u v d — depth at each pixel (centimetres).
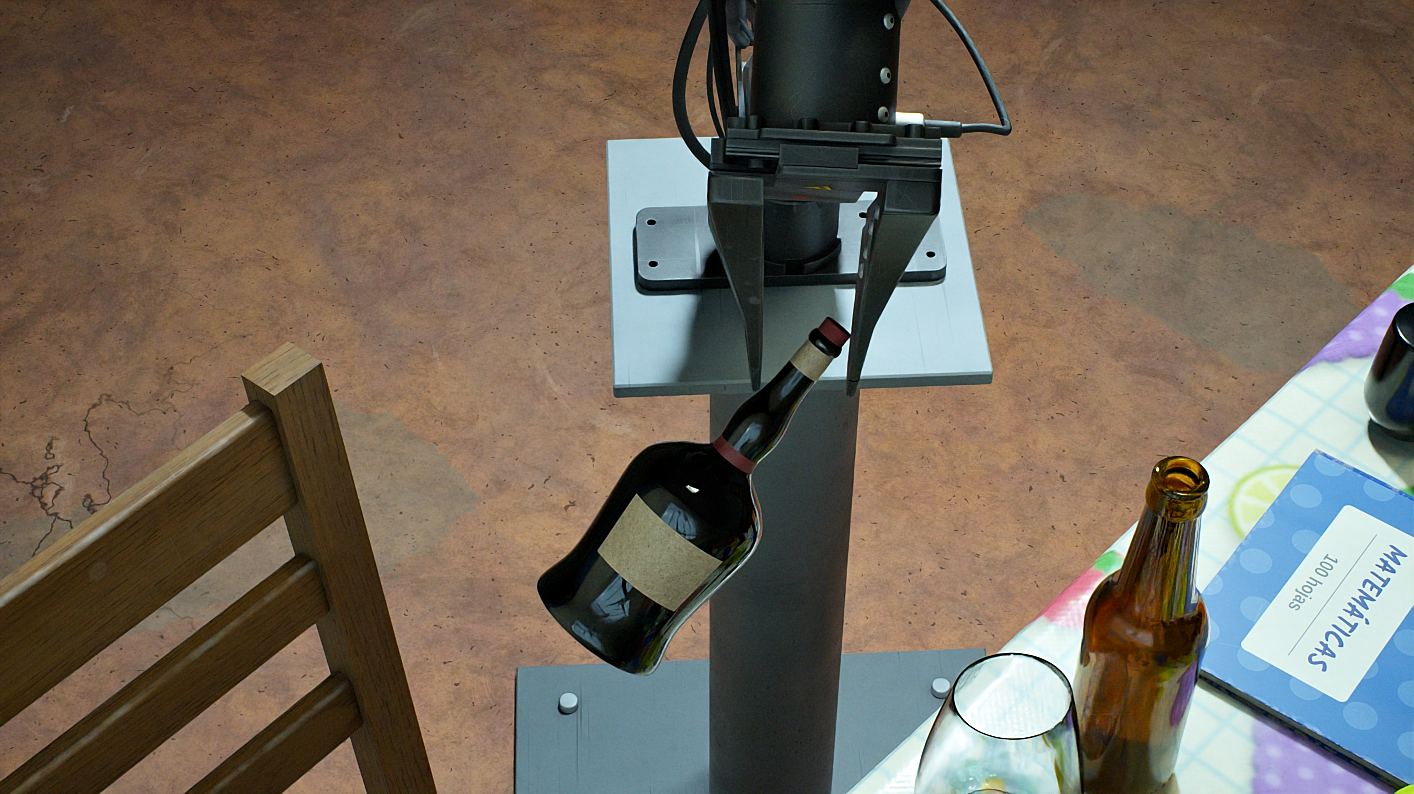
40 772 120.2
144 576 119.8
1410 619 124.5
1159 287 254.2
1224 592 125.8
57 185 266.2
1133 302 252.5
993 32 286.5
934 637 220.1
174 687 125.2
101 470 235.2
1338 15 288.9
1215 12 289.3
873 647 219.3
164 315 251.1
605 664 216.3
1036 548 227.9
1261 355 246.7
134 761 125.2
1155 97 277.5
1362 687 121.3
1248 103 276.7
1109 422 239.8
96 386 243.6
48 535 229.1
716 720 181.7
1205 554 128.9
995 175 267.4
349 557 131.2
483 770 209.4
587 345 247.9
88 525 116.4
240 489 122.7
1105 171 267.9
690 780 207.2
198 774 209.2
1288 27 287.2
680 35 286.2
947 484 233.8
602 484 233.9
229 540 123.7
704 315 143.0
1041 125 273.8
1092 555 227.2
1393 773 117.5
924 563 226.6
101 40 285.3
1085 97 277.5
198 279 255.1
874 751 209.4
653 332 142.0
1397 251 258.3
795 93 84.9
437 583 224.8
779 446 153.5
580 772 207.8
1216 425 239.5
